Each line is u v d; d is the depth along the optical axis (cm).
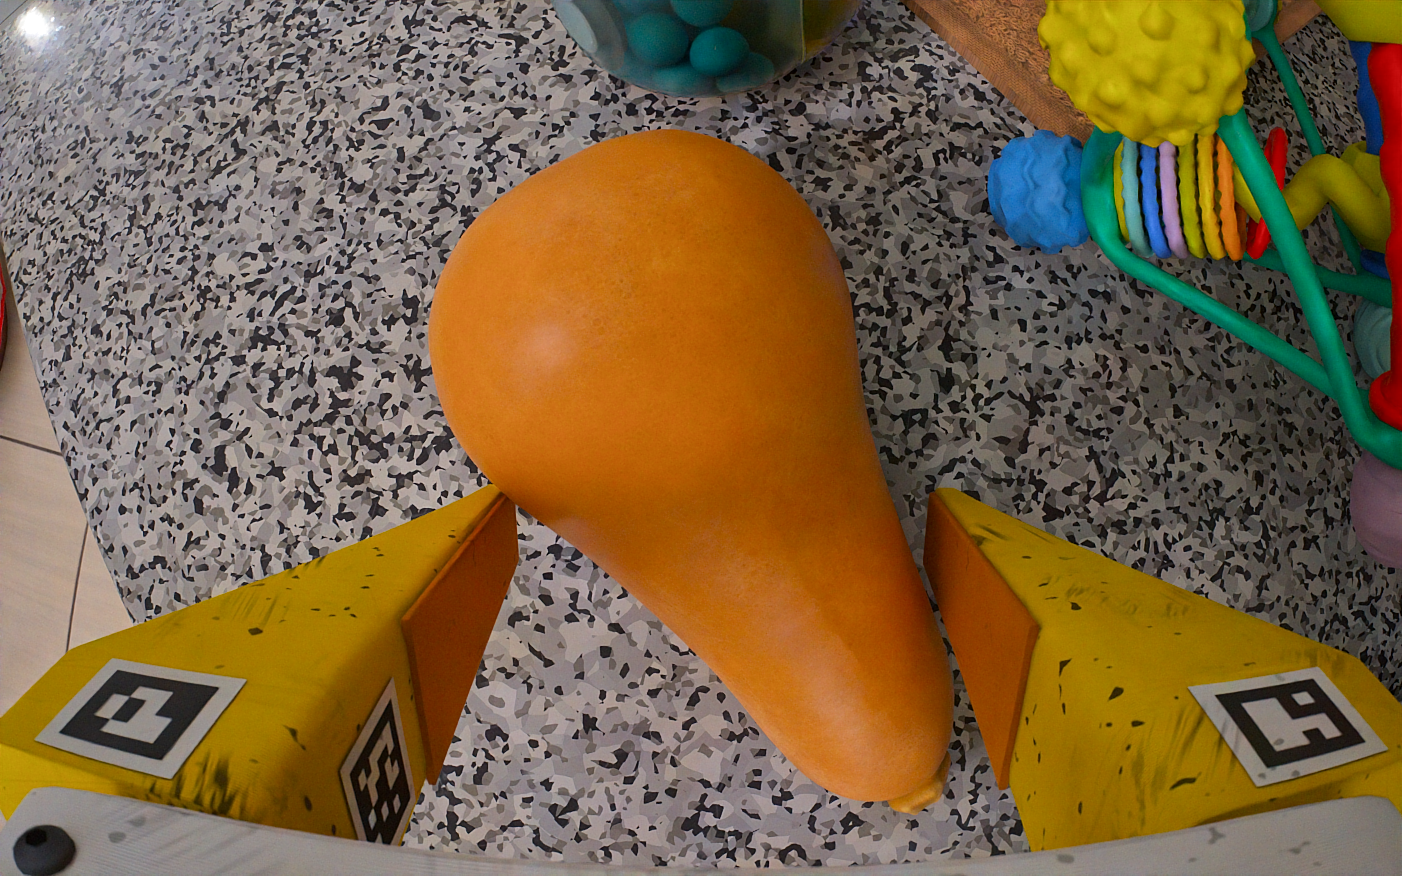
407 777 10.4
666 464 12.7
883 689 13.9
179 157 20.6
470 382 13.0
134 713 7.6
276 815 7.0
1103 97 8.6
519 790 16.8
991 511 14.6
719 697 17.2
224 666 8.7
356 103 20.8
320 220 20.0
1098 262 19.4
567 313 12.2
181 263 19.8
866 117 20.4
